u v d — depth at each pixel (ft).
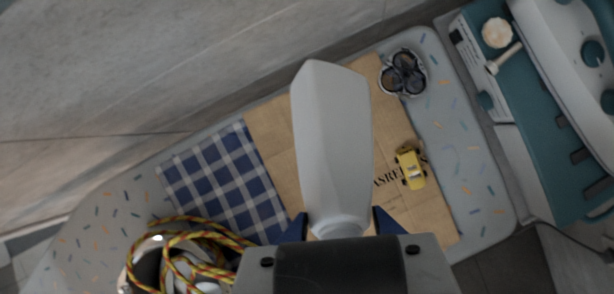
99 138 1.789
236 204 2.157
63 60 0.907
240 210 2.157
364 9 1.796
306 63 1.073
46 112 1.151
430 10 2.436
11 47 0.710
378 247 0.471
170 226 2.204
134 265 1.867
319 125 0.966
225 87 2.069
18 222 2.765
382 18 2.142
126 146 2.257
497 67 1.648
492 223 2.036
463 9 1.701
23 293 2.356
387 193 2.065
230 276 1.793
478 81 1.968
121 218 2.233
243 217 2.158
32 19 0.670
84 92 1.180
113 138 1.927
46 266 2.316
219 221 2.172
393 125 2.044
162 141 2.670
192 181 2.174
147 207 2.212
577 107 1.553
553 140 1.688
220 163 2.153
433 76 2.027
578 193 1.687
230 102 2.509
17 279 5.608
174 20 1.039
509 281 4.862
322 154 0.929
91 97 1.253
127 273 1.862
